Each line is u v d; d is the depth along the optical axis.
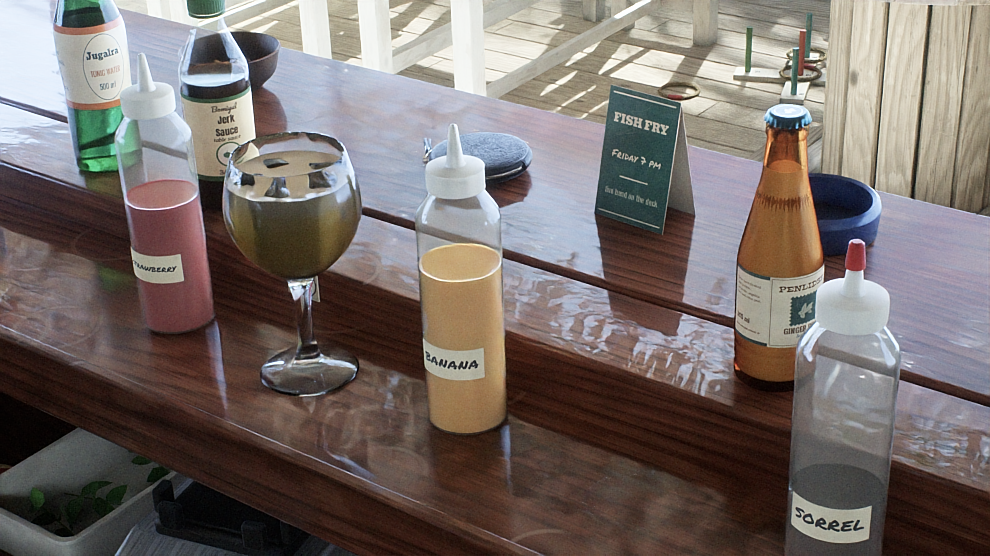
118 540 1.617
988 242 1.361
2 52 1.880
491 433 1.200
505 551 1.062
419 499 1.129
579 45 4.865
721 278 1.321
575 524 1.097
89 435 1.743
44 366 1.321
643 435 1.191
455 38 4.102
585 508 1.113
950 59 3.715
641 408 1.199
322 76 1.773
